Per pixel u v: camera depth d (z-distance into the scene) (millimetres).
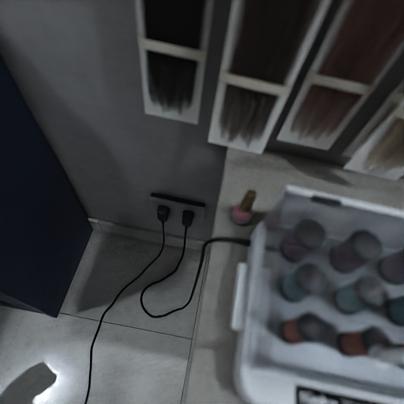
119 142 639
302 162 574
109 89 517
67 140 663
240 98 390
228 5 370
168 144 617
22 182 598
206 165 657
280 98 384
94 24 420
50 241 767
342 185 557
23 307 788
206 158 636
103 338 907
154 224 975
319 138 487
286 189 363
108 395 836
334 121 445
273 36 312
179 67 409
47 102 570
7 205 567
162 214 799
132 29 417
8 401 802
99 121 592
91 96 538
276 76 352
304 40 313
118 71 482
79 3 398
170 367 889
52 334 896
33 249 692
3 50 484
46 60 487
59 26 432
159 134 595
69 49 462
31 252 687
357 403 333
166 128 577
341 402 331
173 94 449
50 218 742
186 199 800
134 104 538
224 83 381
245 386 329
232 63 349
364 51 349
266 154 573
